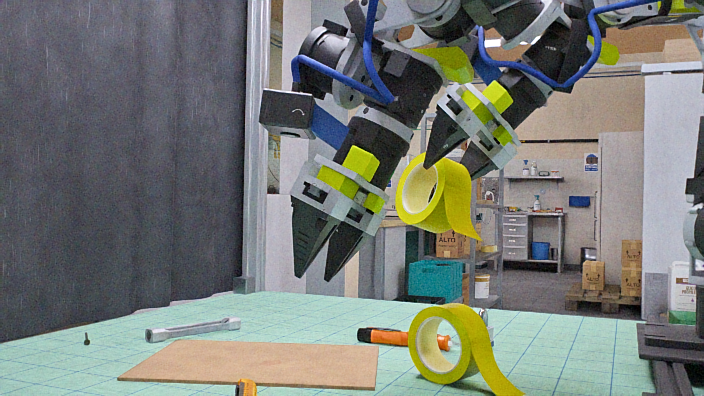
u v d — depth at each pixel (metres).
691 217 0.841
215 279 1.454
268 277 2.467
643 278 5.608
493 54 10.360
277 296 1.433
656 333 0.853
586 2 0.710
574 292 6.287
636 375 0.817
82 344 0.930
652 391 0.747
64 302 1.055
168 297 1.272
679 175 5.511
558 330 1.103
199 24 1.367
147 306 1.242
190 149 1.356
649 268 5.591
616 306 5.918
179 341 0.943
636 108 9.531
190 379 0.745
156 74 1.247
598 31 0.697
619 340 1.030
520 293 7.205
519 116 0.744
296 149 2.435
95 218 1.106
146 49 1.230
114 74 1.134
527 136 10.135
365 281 4.535
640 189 6.997
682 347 0.805
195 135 1.365
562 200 9.918
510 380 0.783
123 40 1.154
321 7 2.371
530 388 0.750
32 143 0.987
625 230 7.050
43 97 1.012
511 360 0.884
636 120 9.529
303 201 0.530
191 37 1.352
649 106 5.610
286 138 2.449
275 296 1.432
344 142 0.598
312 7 2.385
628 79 9.579
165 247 1.262
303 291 2.417
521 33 0.714
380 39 0.602
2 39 0.937
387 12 0.580
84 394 0.694
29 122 0.983
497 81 0.752
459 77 0.597
